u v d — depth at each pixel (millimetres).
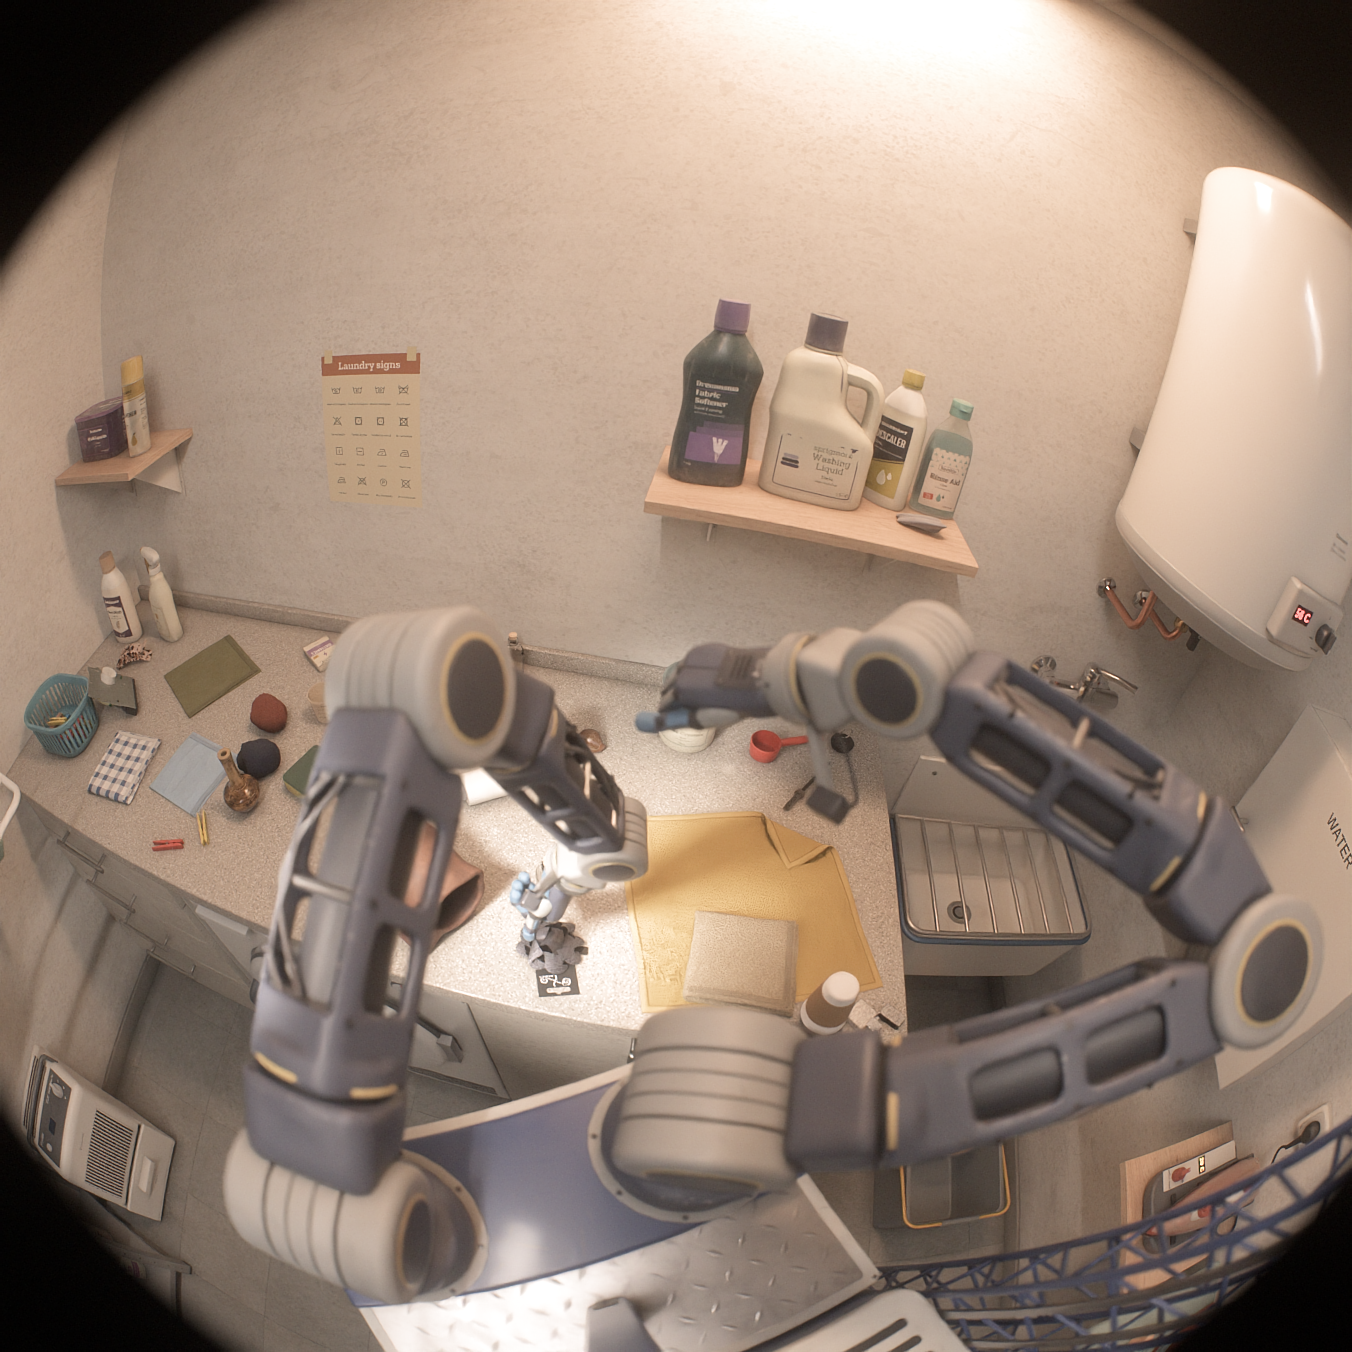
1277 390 469
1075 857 1571
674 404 975
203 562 1217
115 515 1098
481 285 852
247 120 554
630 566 1171
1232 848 277
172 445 943
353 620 1276
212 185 638
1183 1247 142
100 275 689
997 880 1621
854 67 570
